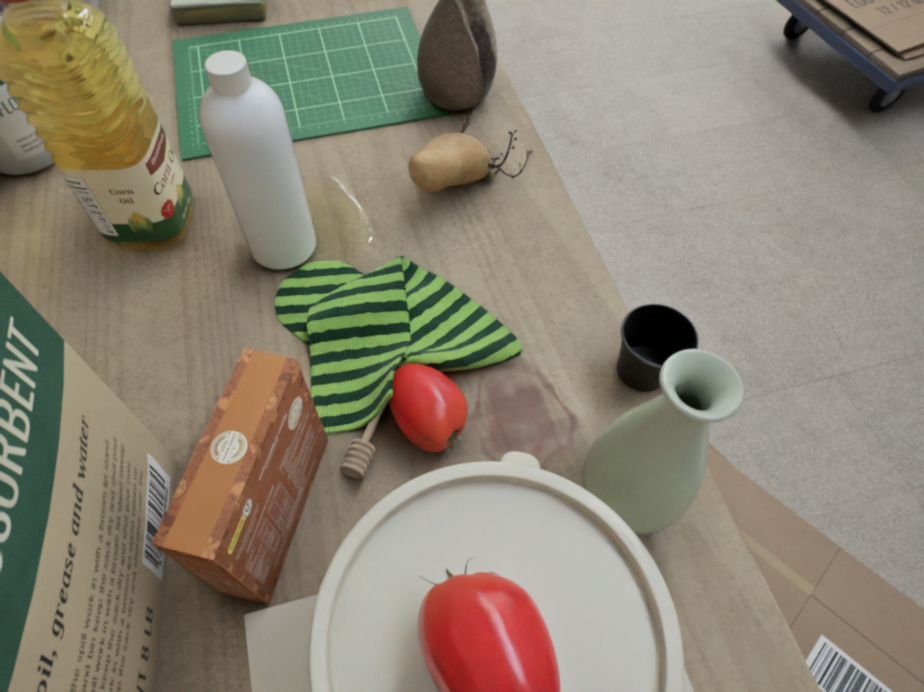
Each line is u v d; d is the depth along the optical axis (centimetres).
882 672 123.7
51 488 31.2
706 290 173.8
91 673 33.2
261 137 48.1
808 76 223.6
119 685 36.4
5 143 63.7
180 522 35.7
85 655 32.7
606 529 34.5
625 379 54.7
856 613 129.3
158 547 35.4
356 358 55.6
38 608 29.0
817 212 189.5
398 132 71.8
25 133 64.0
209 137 48.3
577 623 32.0
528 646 26.4
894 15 200.3
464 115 73.5
